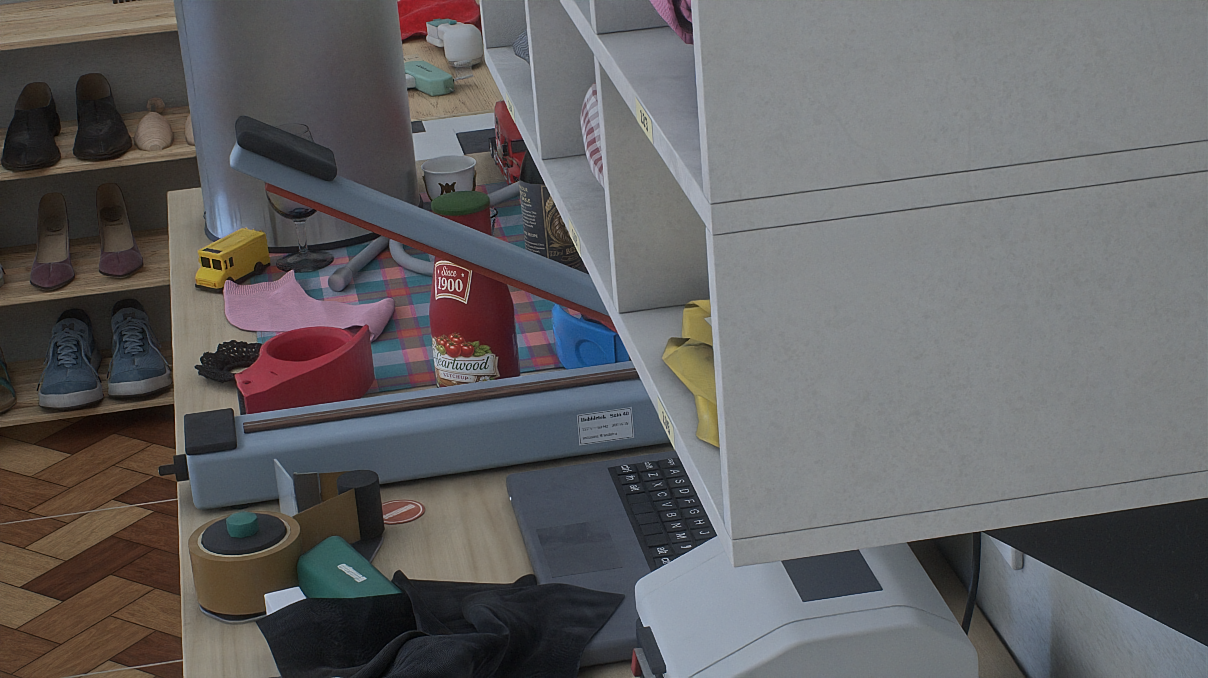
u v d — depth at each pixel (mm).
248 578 2022
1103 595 1669
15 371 4783
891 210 1159
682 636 1699
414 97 3821
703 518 2092
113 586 4065
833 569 1713
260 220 2839
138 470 4480
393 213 2182
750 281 1159
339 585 1997
